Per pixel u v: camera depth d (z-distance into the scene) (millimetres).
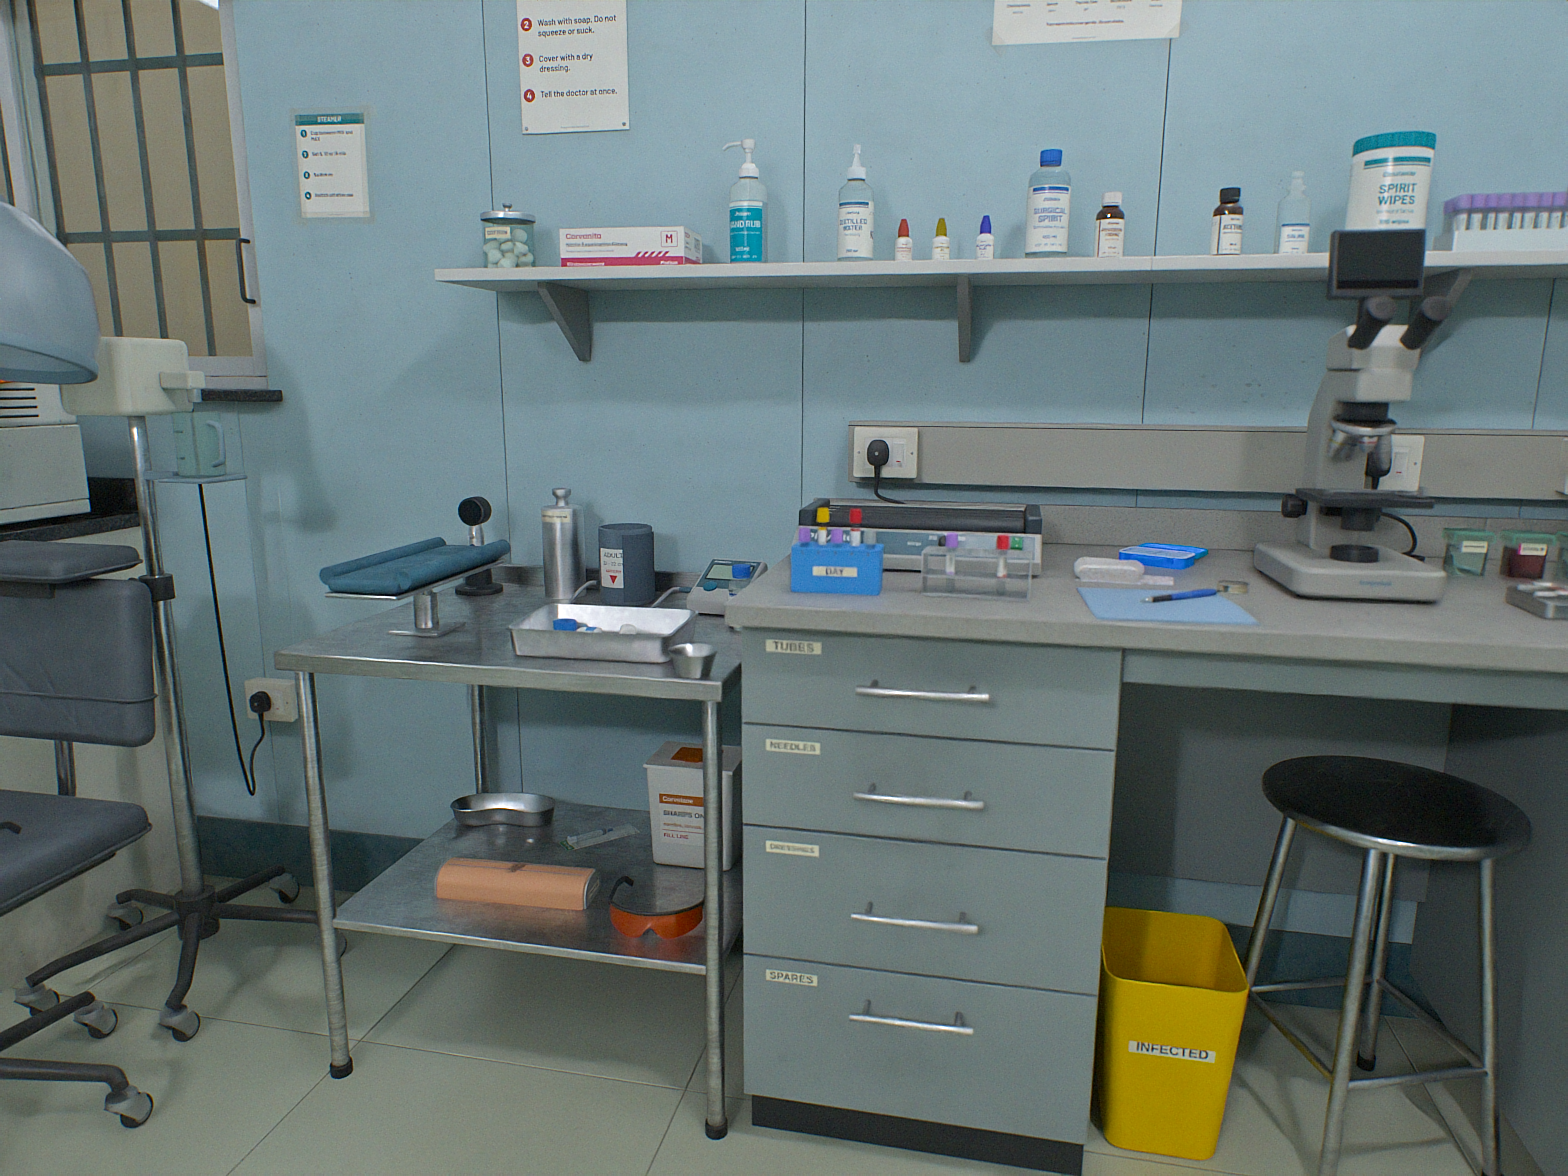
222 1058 1754
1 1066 1546
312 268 2049
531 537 2066
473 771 2203
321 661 1529
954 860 1383
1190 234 1709
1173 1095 1513
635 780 2125
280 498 2169
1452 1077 1452
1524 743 1489
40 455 1979
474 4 1879
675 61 1826
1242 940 1918
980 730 1340
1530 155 1588
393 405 2072
